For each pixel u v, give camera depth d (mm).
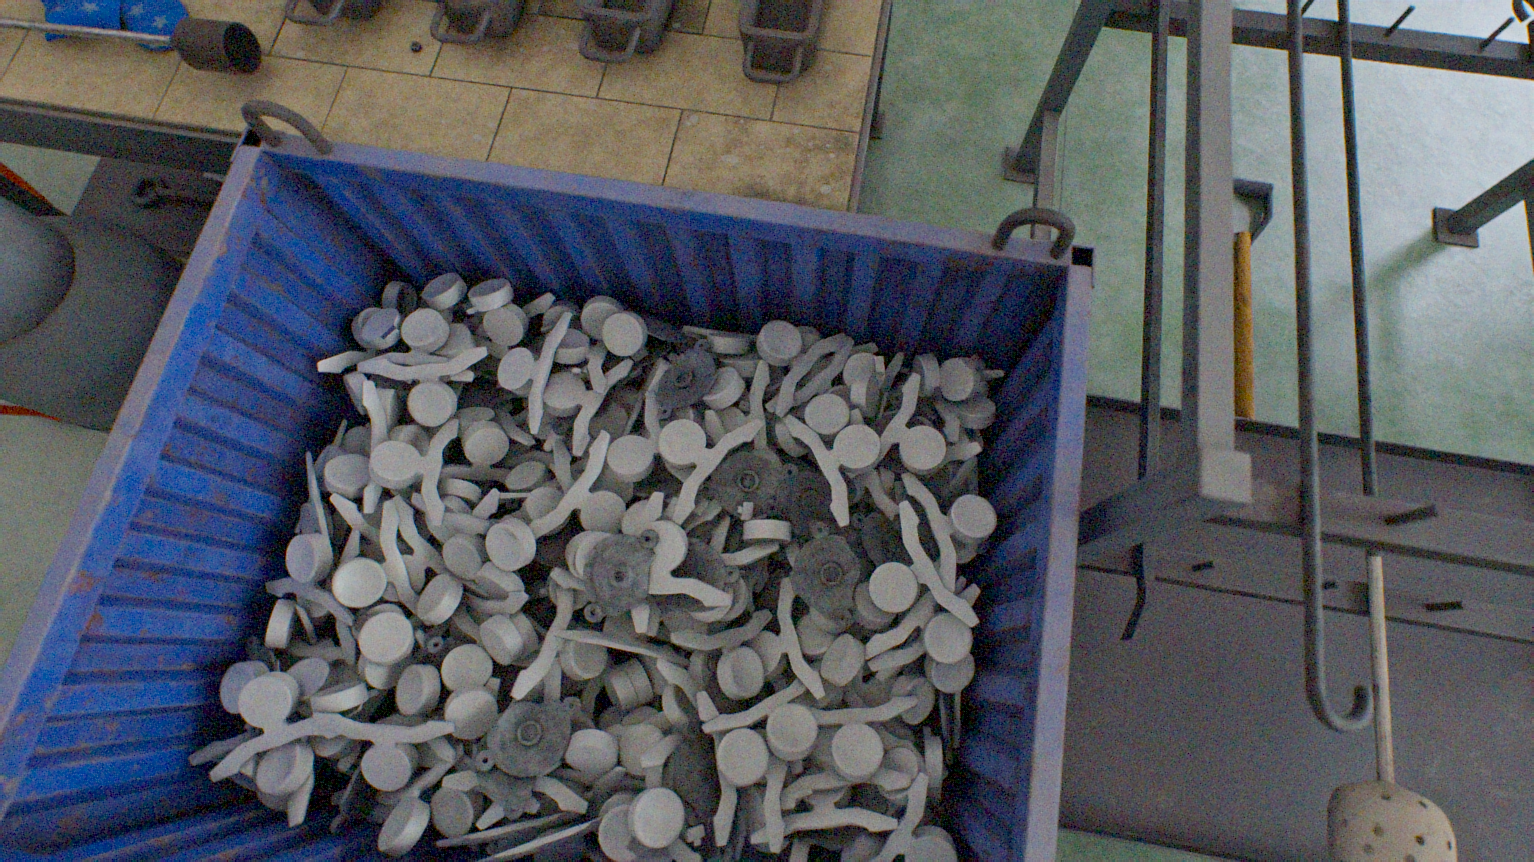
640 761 840
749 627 961
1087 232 1522
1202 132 676
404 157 866
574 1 1007
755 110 950
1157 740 1063
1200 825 1030
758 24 966
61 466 1413
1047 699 683
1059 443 753
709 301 1062
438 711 1001
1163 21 1126
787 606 981
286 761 880
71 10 974
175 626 861
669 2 983
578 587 966
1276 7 1683
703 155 931
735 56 975
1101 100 1617
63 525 1380
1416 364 1427
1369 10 1676
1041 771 665
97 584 758
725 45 981
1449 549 598
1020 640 821
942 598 903
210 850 778
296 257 957
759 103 953
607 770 887
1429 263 1490
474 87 968
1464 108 1596
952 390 1065
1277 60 1641
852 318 1027
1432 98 1605
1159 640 1103
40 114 983
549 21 999
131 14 1003
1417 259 1493
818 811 855
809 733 859
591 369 1019
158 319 1103
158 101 972
